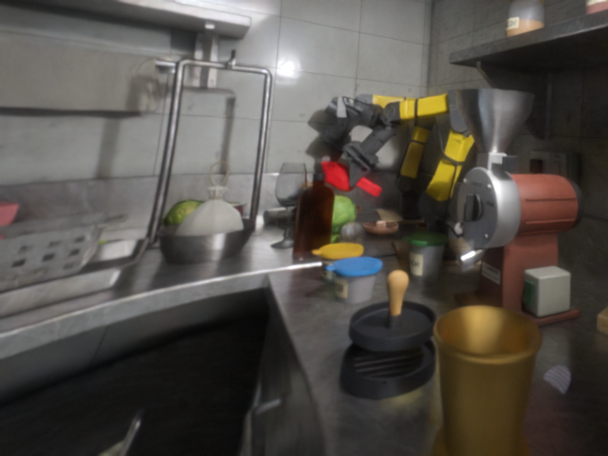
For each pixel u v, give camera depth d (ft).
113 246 3.656
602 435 1.738
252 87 5.254
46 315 2.870
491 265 2.698
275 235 4.307
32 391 4.548
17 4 4.458
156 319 4.820
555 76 4.075
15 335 2.791
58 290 2.995
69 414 4.081
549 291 2.594
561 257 3.677
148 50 4.781
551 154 3.805
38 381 4.552
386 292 2.941
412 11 6.429
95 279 3.048
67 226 3.457
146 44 4.776
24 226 3.388
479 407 1.405
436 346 2.257
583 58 3.325
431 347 2.144
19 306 2.952
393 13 6.262
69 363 4.605
